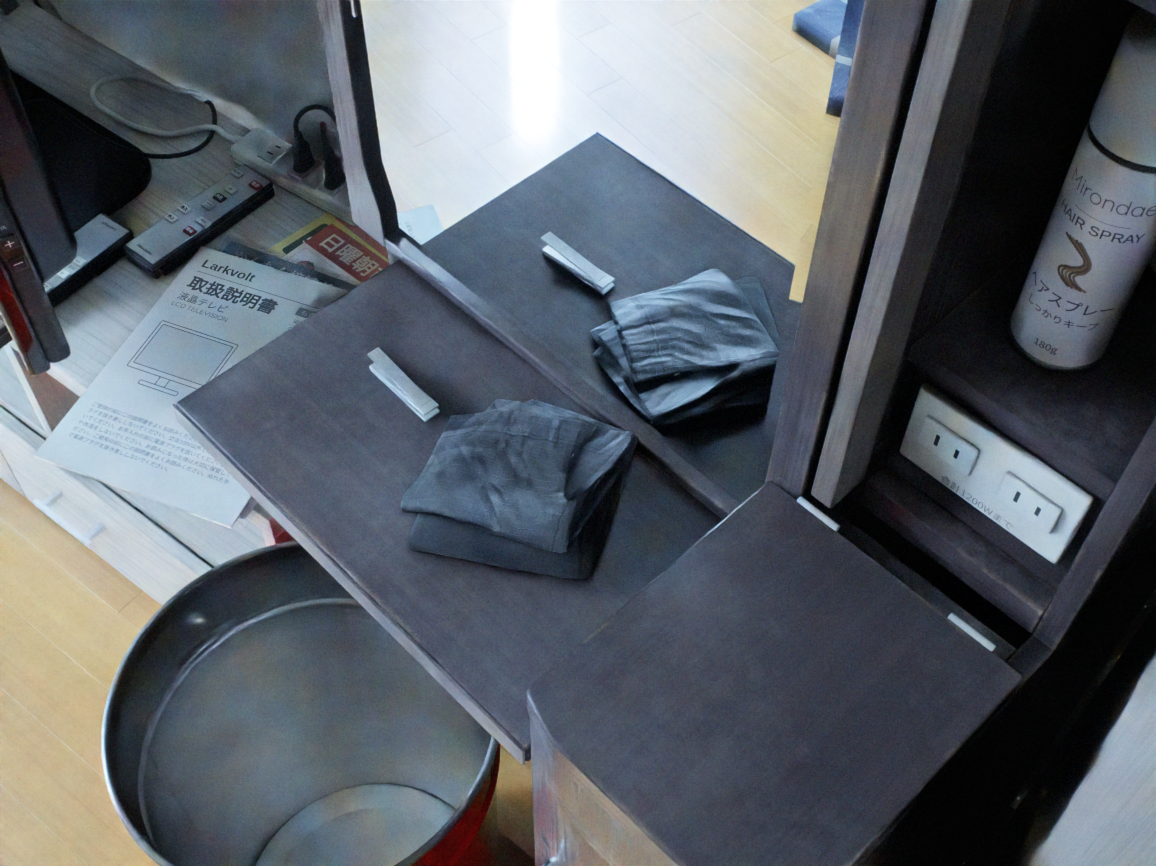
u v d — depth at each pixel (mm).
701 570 743
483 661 804
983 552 751
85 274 1404
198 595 1140
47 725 1566
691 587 737
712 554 750
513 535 831
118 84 1611
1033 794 1235
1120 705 764
